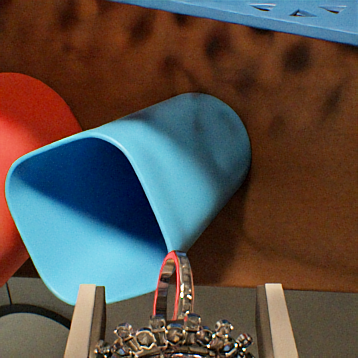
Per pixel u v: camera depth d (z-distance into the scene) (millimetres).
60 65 489
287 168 451
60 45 485
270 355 203
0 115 440
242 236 473
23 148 440
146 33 461
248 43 439
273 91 441
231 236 476
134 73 471
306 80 433
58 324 1535
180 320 203
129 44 467
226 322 200
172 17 452
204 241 484
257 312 220
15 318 1548
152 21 458
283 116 443
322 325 1342
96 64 479
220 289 1399
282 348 204
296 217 457
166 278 223
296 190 452
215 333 200
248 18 309
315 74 430
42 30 487
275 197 458
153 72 466
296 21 303
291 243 462
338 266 455
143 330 198
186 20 450
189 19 449
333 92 429
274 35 433
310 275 463
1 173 420
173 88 464
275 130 447
